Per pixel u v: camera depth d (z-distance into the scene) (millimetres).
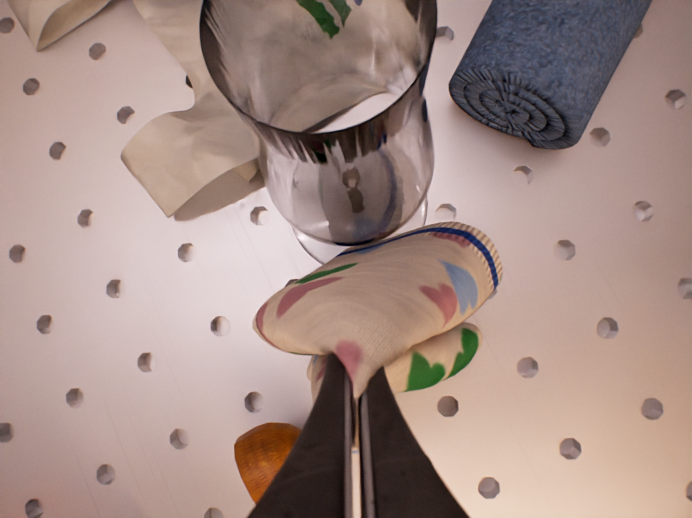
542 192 309
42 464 319
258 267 320
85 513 314
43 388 324
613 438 291
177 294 323
